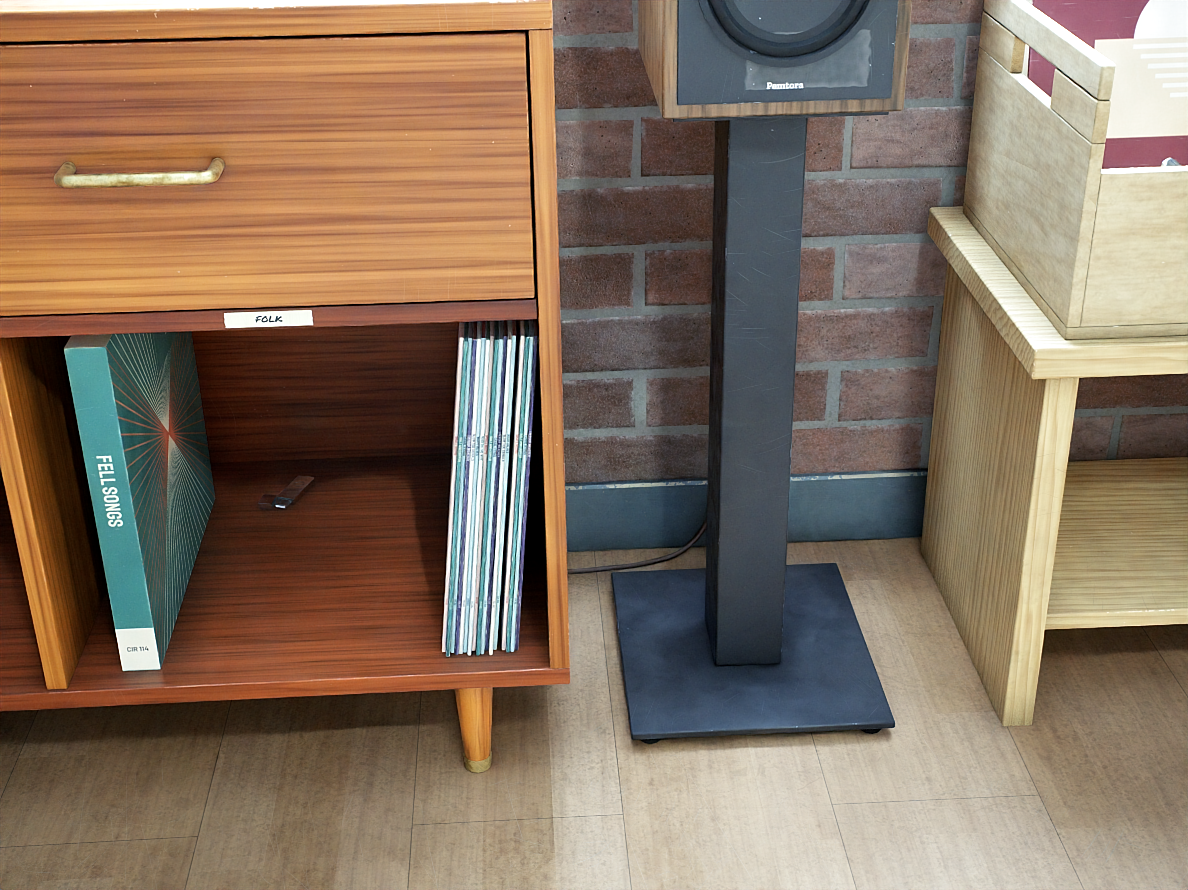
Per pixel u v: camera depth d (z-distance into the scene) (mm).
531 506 1696
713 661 1658
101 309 1249
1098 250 1352
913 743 1565
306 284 1248
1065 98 1365
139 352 1407
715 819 1470
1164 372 1392
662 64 1285
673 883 1397
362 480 1753
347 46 1166
